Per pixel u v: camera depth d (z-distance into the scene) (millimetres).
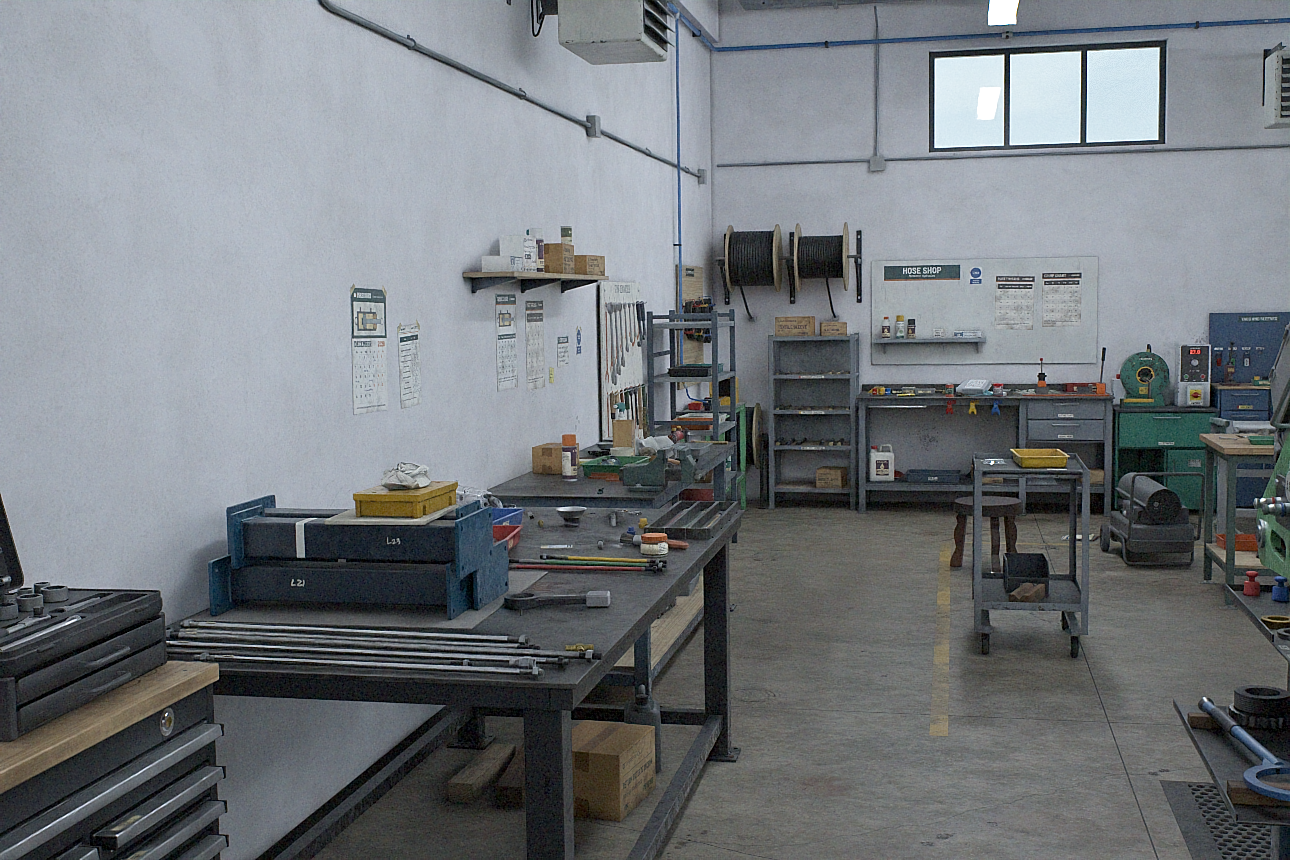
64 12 3257
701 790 4977
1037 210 11416
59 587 2842
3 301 3051
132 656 2764
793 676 6449
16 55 3091
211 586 3635
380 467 5059
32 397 3147
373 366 4988
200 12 3844
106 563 3424
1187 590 8158
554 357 7257
